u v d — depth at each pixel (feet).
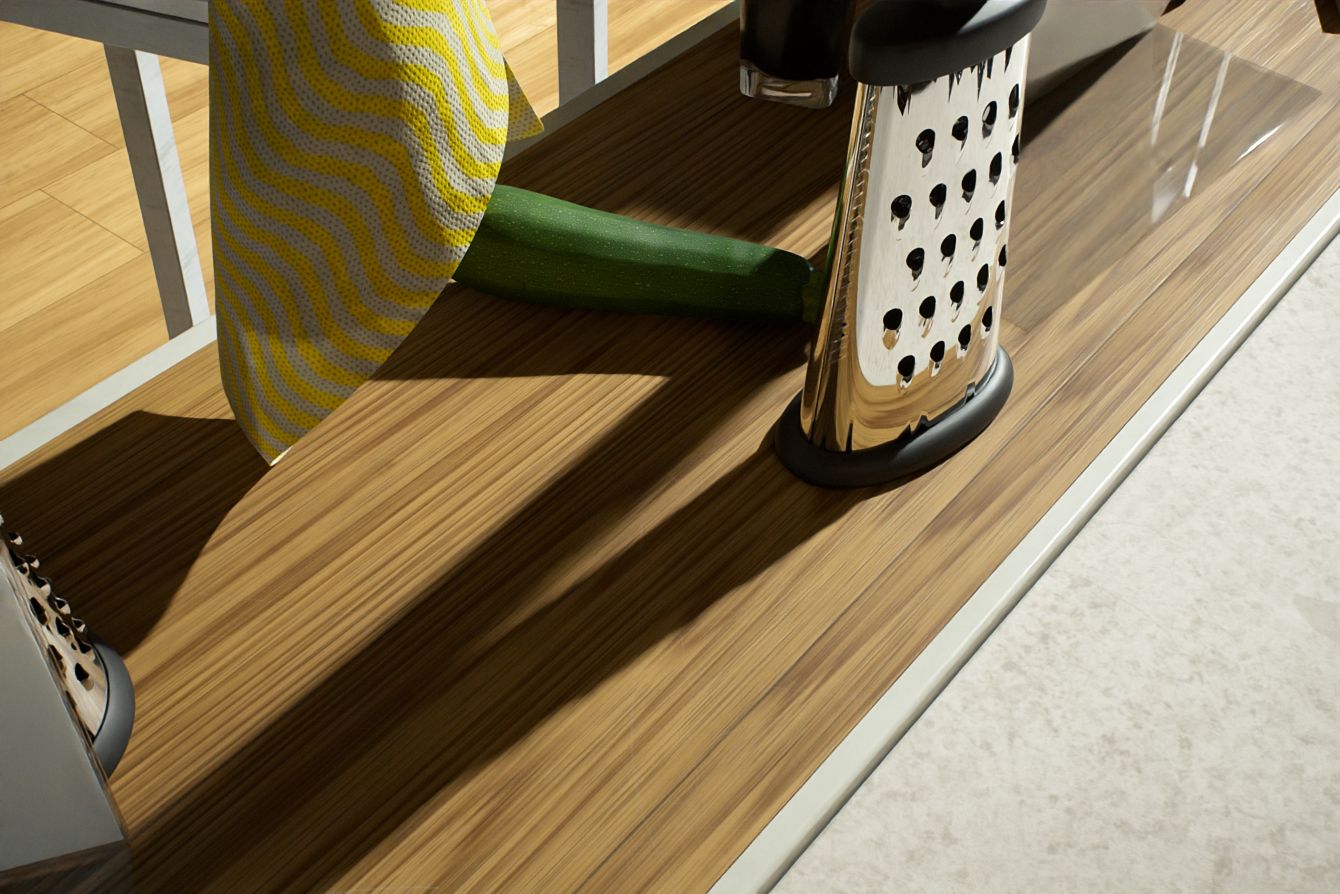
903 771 2.047
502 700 2.070
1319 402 2.589
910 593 2.227
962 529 2.319
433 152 2.089
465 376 2.516
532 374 2.526
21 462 2.345
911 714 2.097
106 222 7.842
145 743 2.004
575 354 2.564
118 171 8.150
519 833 1.930
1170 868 1.961
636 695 2.084
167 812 1.934
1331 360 2.665
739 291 2.560
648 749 2.024
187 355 2.535
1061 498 2.379
